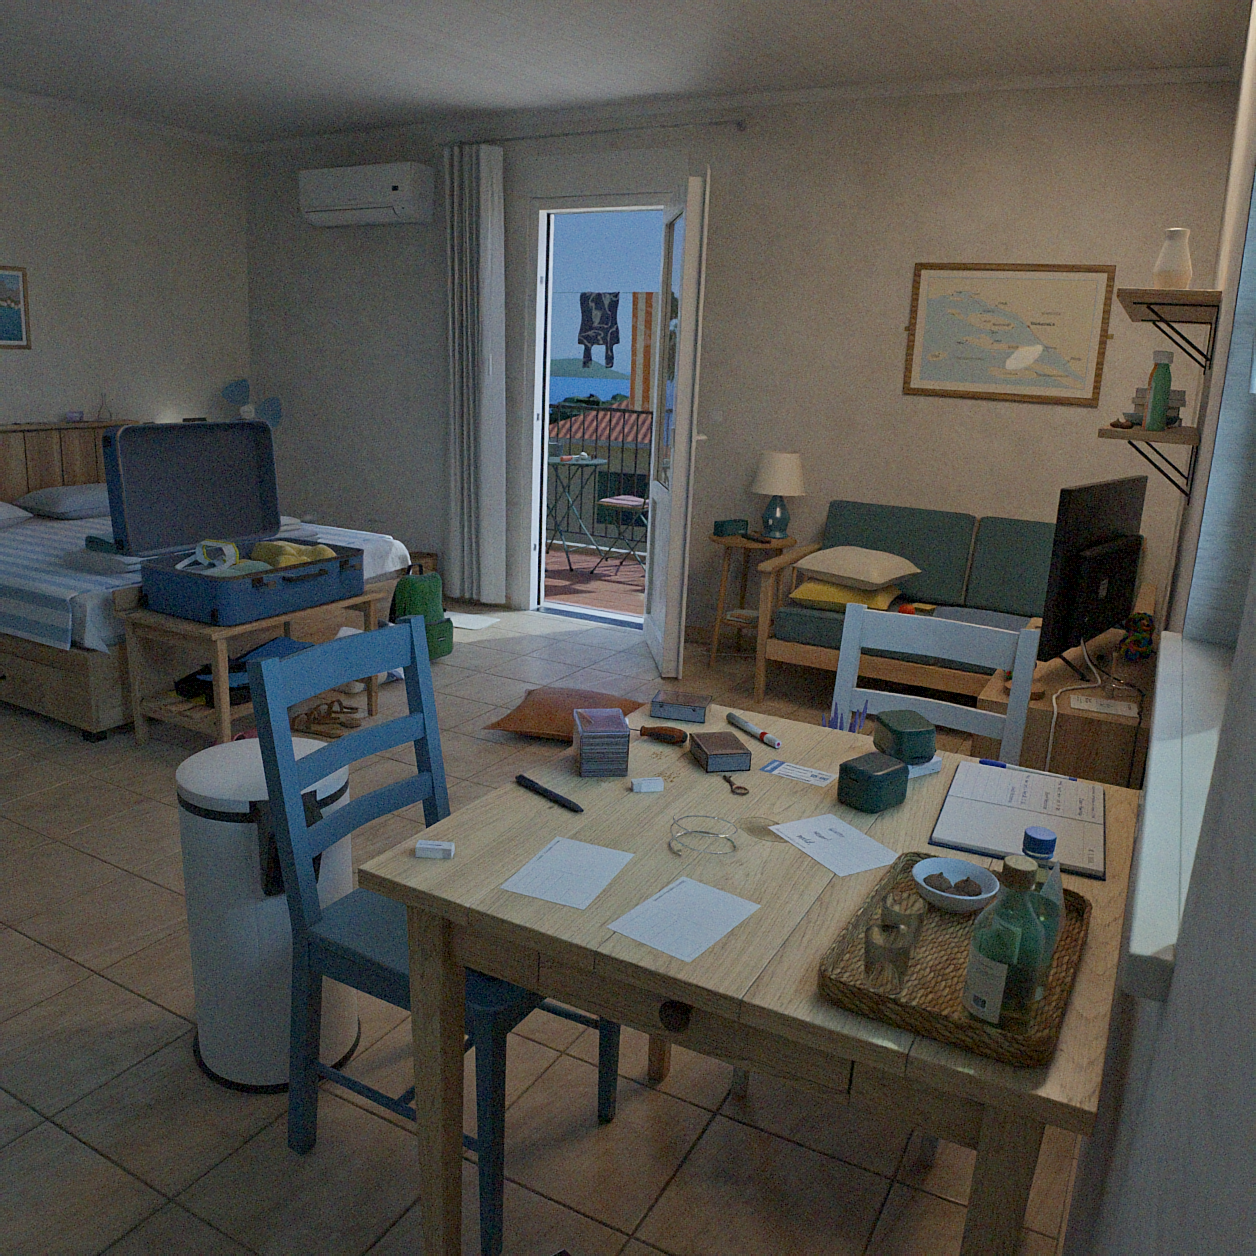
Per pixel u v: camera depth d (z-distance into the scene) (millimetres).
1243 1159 289
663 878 1185
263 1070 1840
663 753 1569
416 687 1816
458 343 5323
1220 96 3648
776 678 4589
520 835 1278
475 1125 1802
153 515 3495
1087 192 3932
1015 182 4049
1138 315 2578
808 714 4120
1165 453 3987
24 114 4773
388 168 5247
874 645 2065
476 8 3492
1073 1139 1815
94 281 5260
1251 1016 327
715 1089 1926
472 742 3654
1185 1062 480
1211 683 1283
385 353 5741
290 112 5101
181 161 5591
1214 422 1550
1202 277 3802
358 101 4849
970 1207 931
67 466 5243
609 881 1172
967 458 4359
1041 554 4107
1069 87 3884
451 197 5140
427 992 1219
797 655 4092
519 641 5007
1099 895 1181
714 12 3437
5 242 4809
